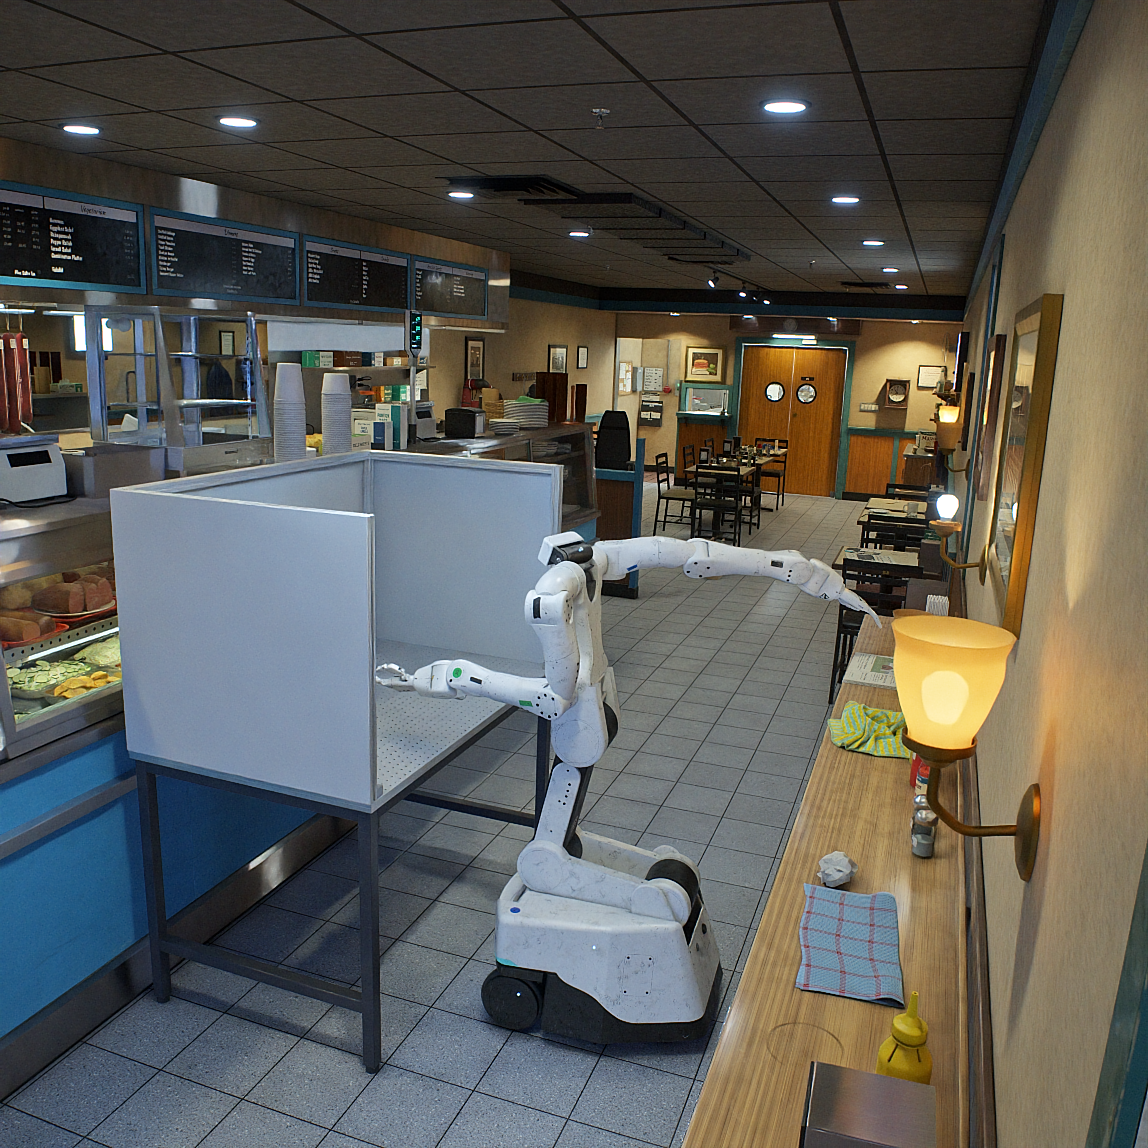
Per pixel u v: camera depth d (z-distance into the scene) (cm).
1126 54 96.4
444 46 267.1
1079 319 114.1
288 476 328.3
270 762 256.2
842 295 1250.4
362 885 255.5
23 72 302.0
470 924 340.3
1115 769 67.5
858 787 211.4
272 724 253.5
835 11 226.7
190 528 250.6
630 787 452.2
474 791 442.1
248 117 360.8
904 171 420.1
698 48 260.5
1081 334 111.0
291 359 738.5
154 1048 272.8
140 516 255.7
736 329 1358.4
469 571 365.5
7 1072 250.9
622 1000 274.3
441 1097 260.2
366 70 293.8
